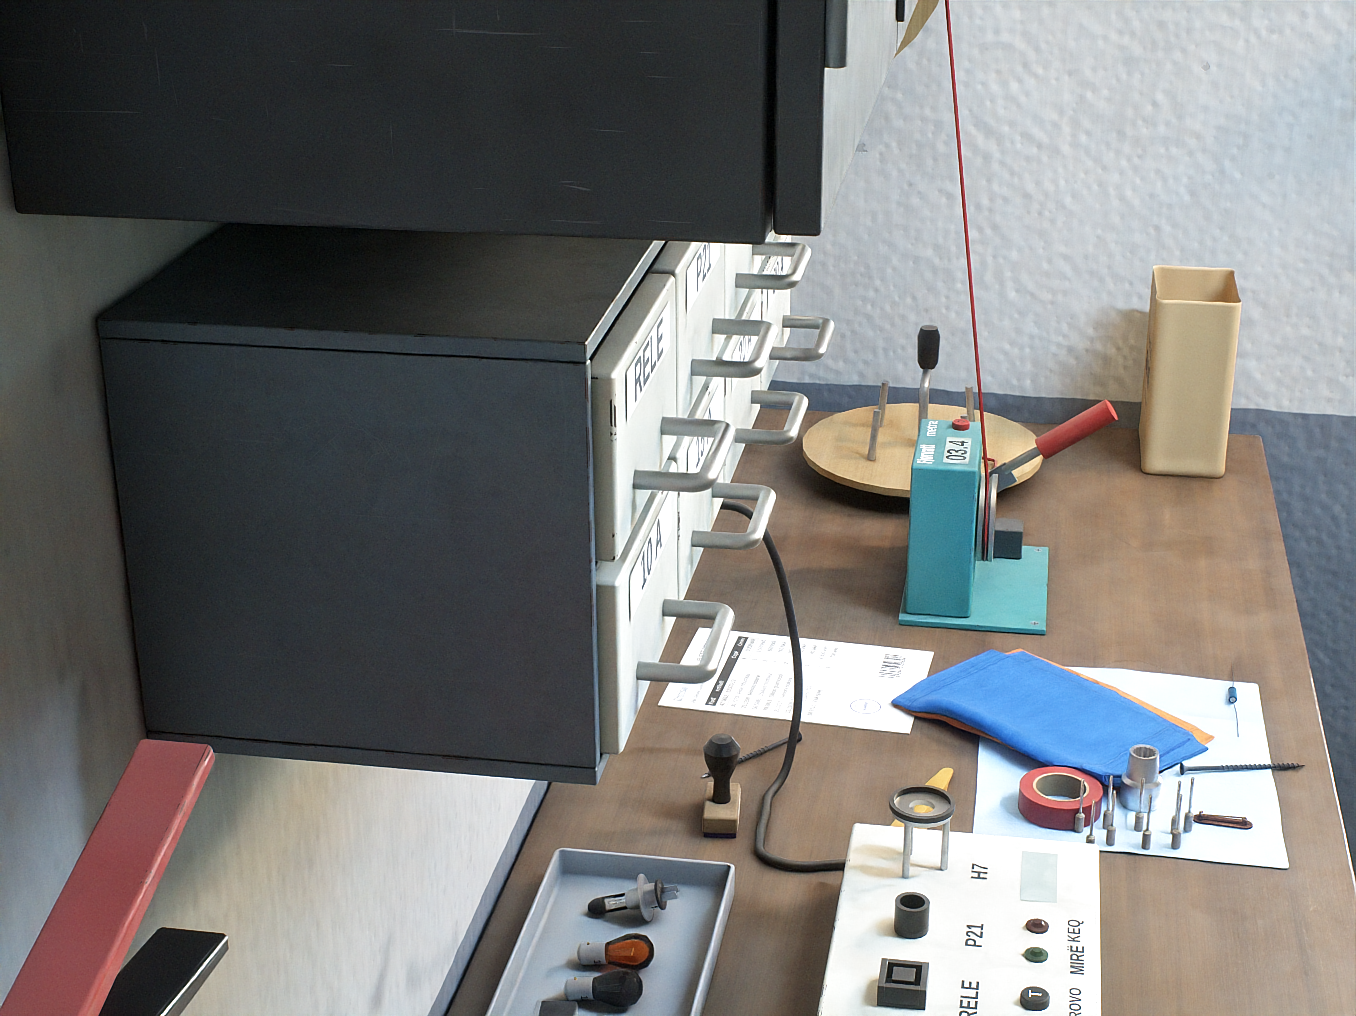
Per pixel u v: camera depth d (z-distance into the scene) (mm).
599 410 789
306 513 816
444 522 807
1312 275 2269
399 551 816
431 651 830
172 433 813
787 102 670
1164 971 1412
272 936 1050
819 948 1439
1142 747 1598
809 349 1230
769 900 1493
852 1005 1291
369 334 782
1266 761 1663
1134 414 2364
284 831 1057
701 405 998
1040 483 2194
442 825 1353
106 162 717
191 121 706
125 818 608
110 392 811
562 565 805
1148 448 2203
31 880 785
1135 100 2230
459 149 693
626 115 679
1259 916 1470
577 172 689
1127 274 2304
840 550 2043
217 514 823
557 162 689
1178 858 1539
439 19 678
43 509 776
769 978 1408
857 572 1996
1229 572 1990
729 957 1431
